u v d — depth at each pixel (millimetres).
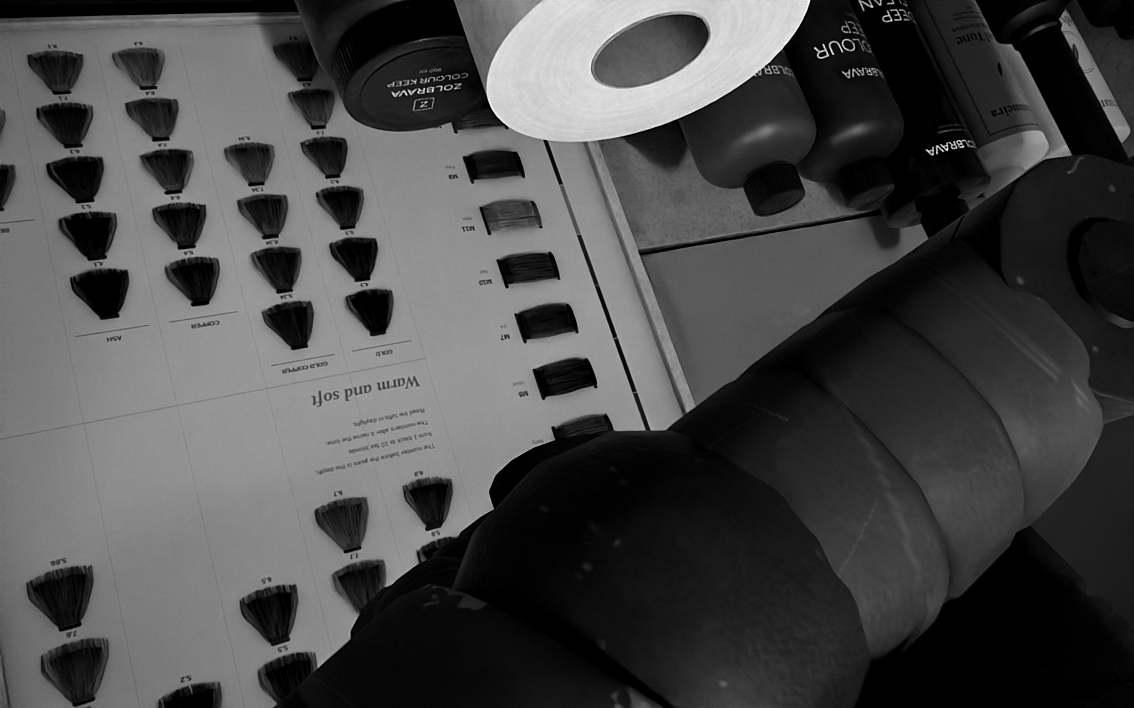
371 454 556
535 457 83
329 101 631
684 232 737
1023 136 748
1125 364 51
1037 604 52
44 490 490
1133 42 893
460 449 577
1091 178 54
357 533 535
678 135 769
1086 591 56
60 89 566
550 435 601
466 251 628
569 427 605
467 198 642
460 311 610
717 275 733
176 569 498
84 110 566
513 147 671
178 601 493
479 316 614
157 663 480
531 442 595
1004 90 760
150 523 502
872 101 653
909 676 52
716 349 708
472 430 584
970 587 55
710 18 367
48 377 510
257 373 550
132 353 529
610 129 423
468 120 661
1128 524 783
